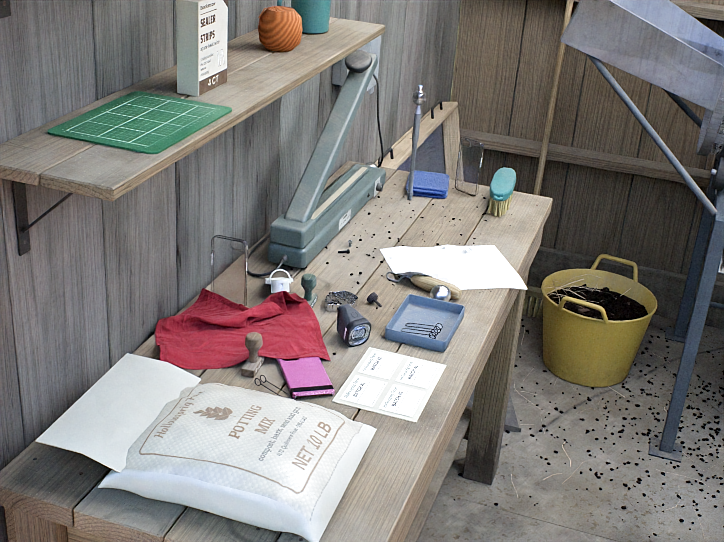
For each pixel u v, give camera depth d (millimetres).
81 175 1256
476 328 1963
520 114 3878
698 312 2911
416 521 2464
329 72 2542
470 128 3968
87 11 1476
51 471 1478
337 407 1682
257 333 1749
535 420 3250
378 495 1481
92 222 1609
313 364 1780
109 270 1693
